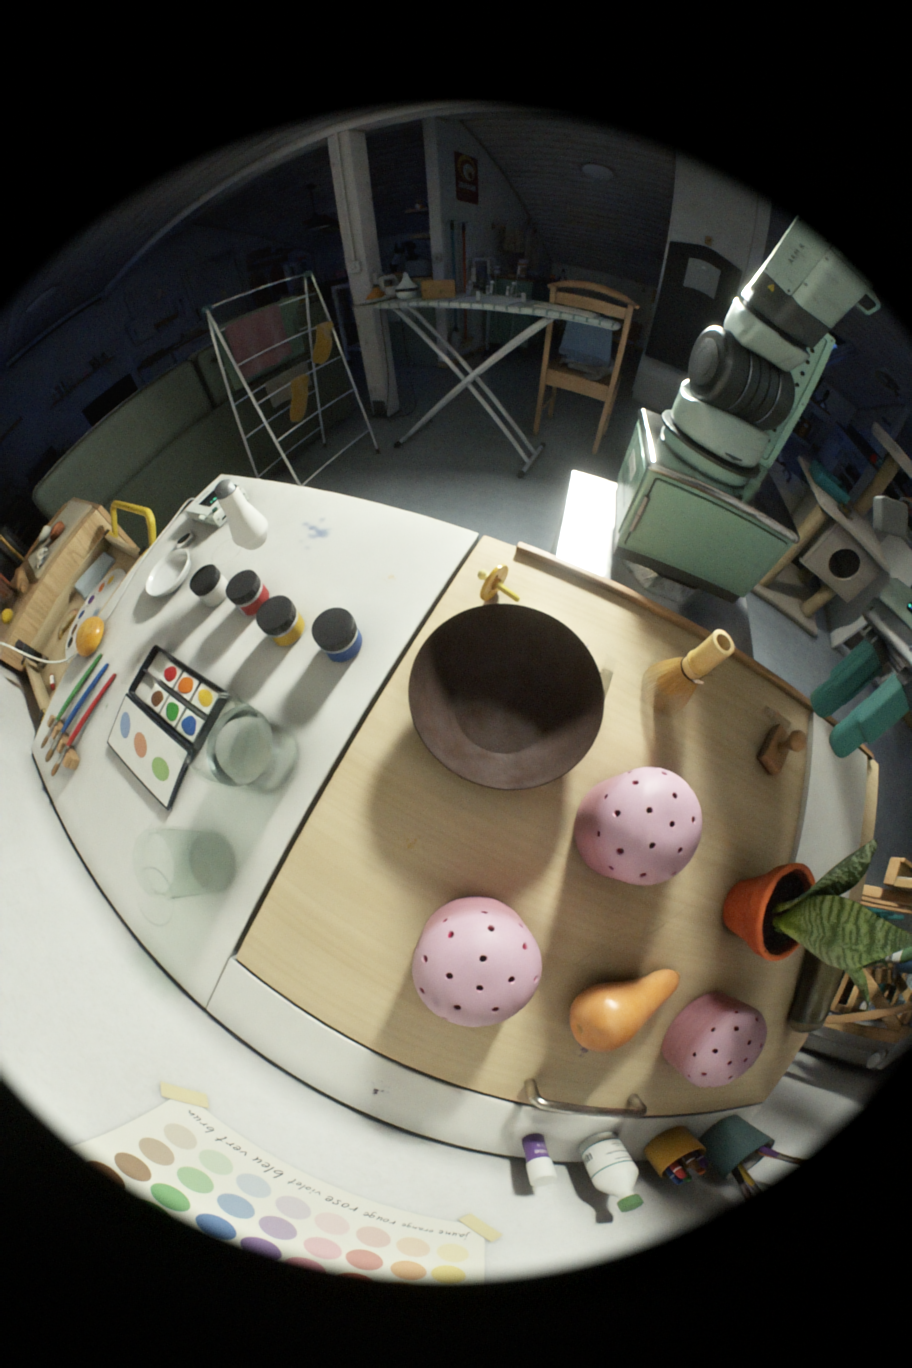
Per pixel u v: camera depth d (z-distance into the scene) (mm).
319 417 1596
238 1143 80
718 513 343
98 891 273
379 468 1674
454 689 356
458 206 882
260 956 261
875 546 660
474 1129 175
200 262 1288
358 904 285
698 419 277
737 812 293
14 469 1176
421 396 2056
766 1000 194
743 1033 136
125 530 1036
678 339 1349
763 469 354
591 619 386
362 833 310
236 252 1512
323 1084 201
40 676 475
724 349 180
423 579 414
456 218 996
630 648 371
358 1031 233
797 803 286
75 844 292
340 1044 225
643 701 347
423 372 2293
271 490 511
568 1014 233
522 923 233
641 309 2409
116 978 178
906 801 787
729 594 457
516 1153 152
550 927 270
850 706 1059
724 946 238
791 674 1145
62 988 104
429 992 188
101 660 402
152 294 1209
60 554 496
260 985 248
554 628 334
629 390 2215
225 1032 221
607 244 1453
